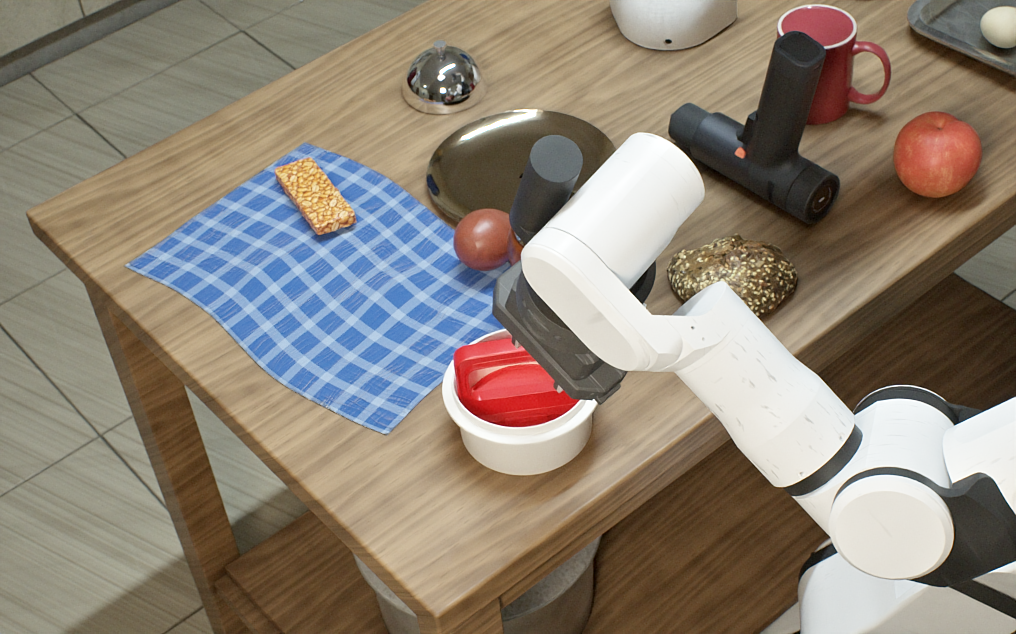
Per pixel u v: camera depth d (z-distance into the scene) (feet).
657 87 5.637
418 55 5.667
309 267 5.084
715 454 6.951
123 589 7.644
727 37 5.821
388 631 6.316
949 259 5.029
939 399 3.535
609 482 4.370
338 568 6.663
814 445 3.350
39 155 10.156
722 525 6.673
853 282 4.858
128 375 5.835
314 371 4.753
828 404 3.379
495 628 4.501
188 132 5.655
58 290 9.219
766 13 5.912
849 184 5.185
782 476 3.400
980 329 7.368
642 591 6.465
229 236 5.227
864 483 3.251
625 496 4.427
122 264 5.173
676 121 5.276
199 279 5.085
